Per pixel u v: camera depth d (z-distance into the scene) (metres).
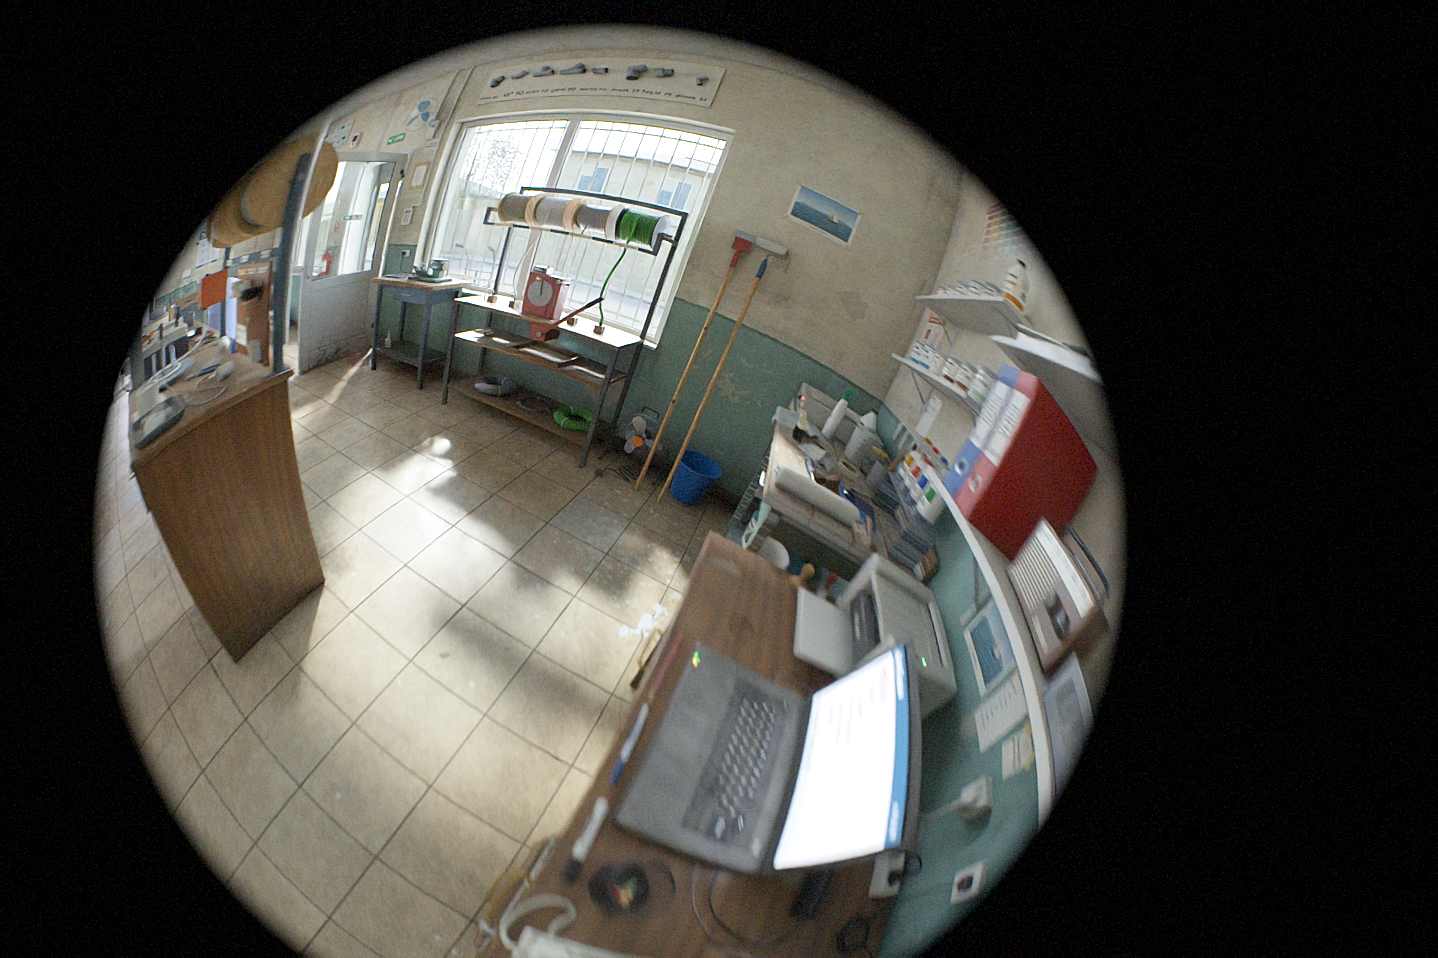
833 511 1.005
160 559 0.995
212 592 0.795
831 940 0.308
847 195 1.279
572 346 2.553
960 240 0.941
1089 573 0.280
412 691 1.216
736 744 0.580
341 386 2.569
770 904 0.381
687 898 0.387
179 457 0.540
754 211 1.603
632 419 2.683
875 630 0.736
